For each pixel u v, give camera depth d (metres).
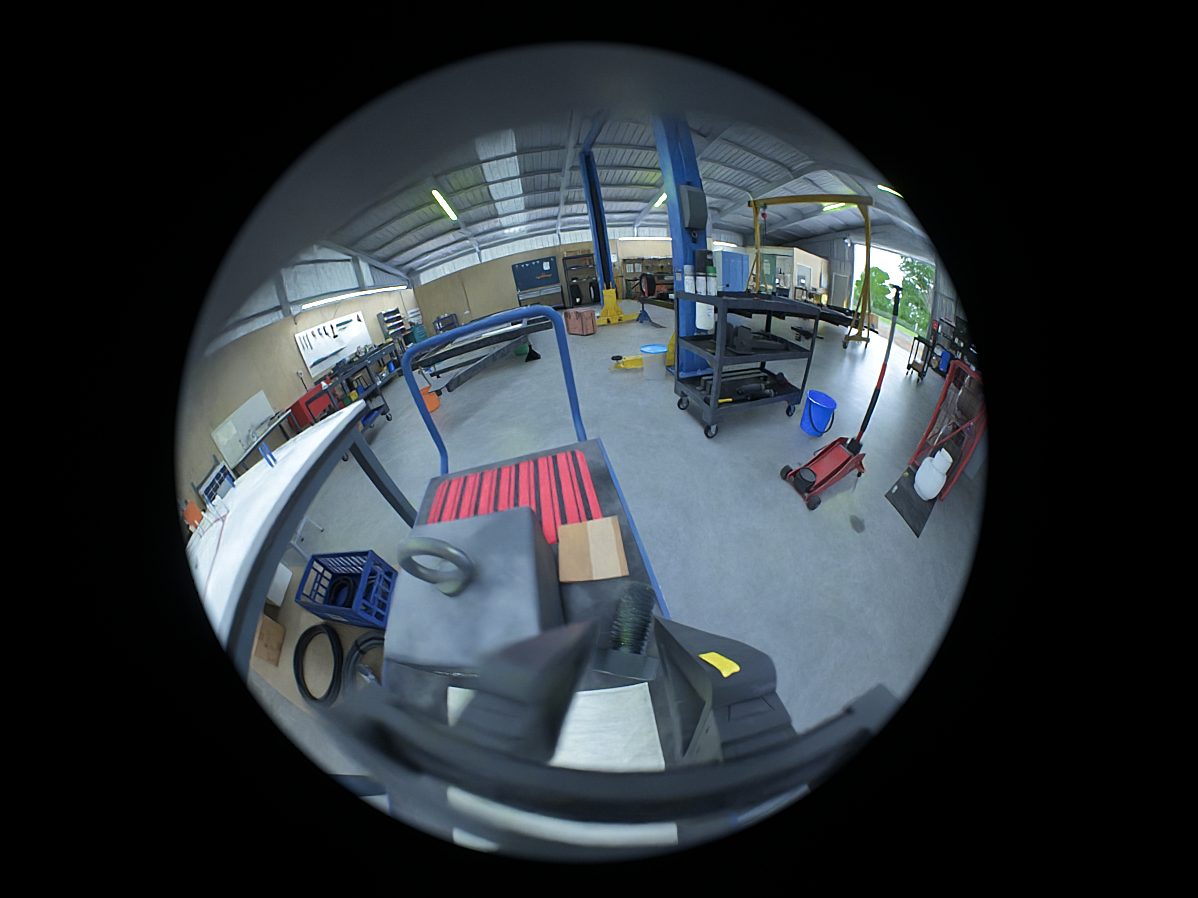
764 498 1.096
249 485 0.296
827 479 0.984
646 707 0.218
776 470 1.216
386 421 2.815
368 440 2.473
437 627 0.211
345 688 0.370
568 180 4.015
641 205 5.622
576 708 0.230
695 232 1.473
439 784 0.105
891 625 0.336
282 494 0.217
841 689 0.298
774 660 0.530
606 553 0.423
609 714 0.218
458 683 0.258
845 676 0.328
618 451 1.580
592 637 0.102
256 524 0.160
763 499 1.093
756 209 3.697
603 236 3.803
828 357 2.548
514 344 2.714
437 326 7.488
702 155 2.546
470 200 3.901
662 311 5.518
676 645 0.071
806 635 0.545
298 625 0.520
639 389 2.211
